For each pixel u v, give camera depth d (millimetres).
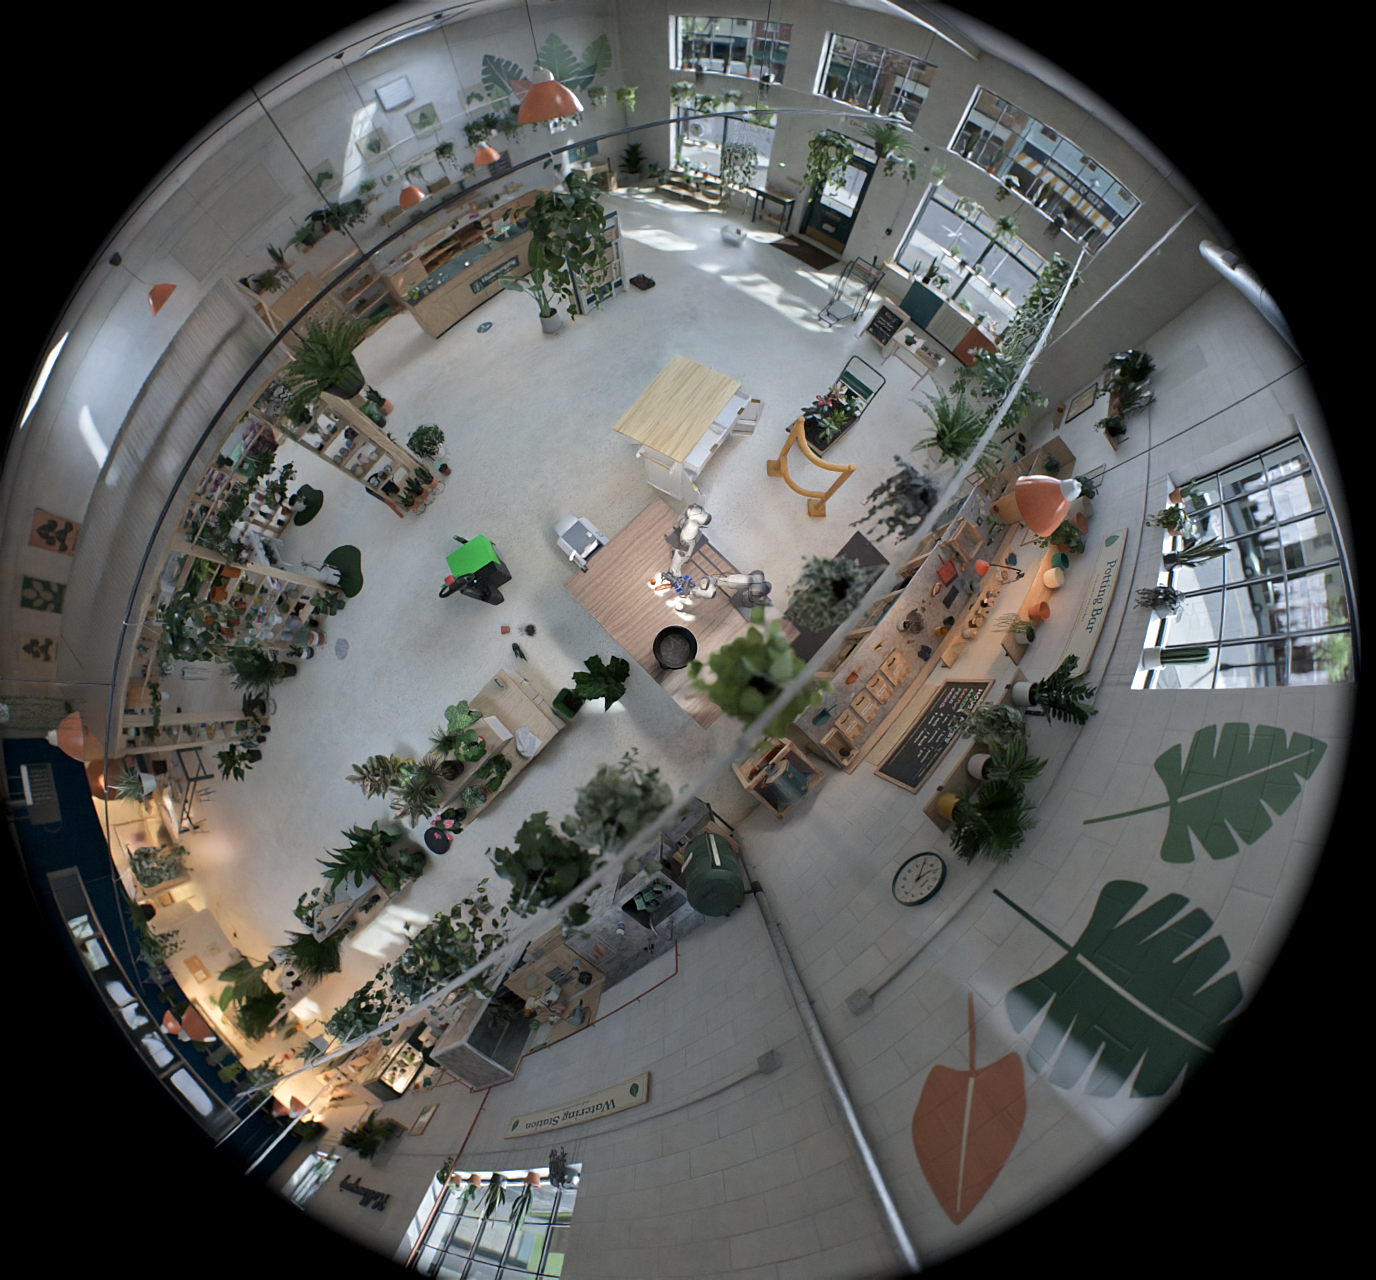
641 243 4956
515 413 4577
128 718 1594
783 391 4585
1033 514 1637
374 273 3980
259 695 3889
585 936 1318
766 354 4651
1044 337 1103
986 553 3450
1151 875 499
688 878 2825
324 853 4005
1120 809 818
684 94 2382
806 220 4639
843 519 4408
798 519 4407
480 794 3424
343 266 3361
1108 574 1597
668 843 4073
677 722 4202
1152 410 1491
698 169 4528
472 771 3395
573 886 1431
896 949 1337
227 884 3829
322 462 4588
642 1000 2340
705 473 4465
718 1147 755
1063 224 1418
